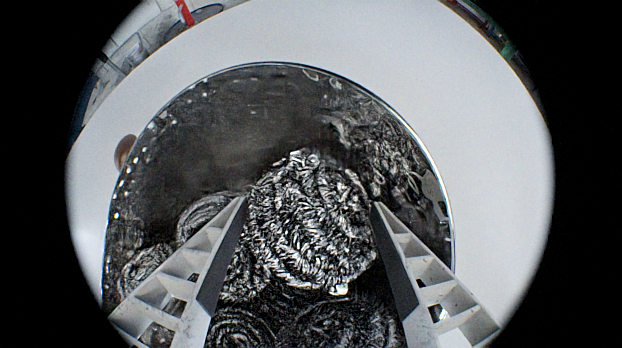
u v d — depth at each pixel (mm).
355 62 287
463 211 218
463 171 233
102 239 220
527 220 200
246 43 315
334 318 93
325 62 288
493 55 324
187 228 105
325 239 73
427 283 62
